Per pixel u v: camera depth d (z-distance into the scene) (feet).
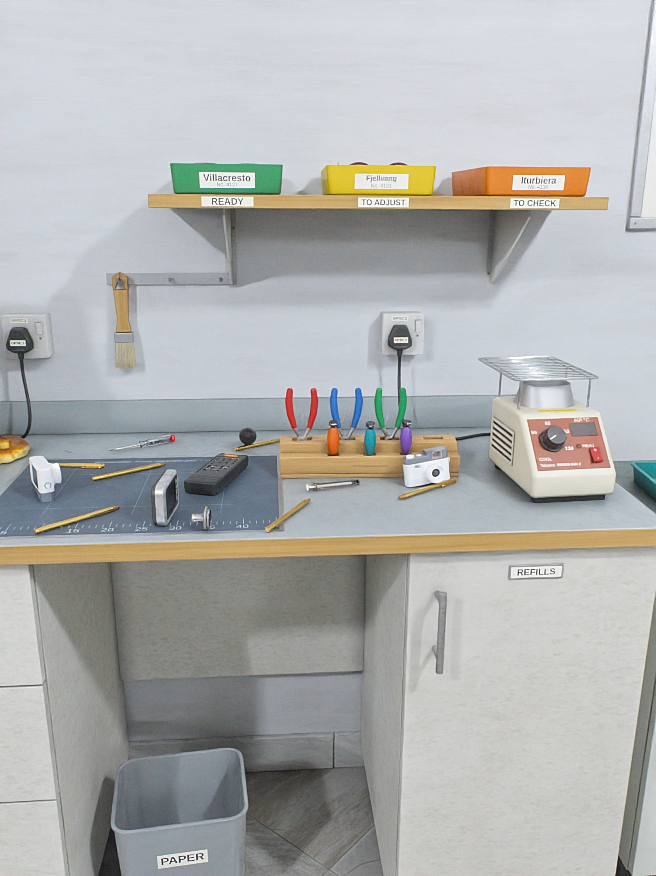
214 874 4.732
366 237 5.178
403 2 4.783
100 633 5.185
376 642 5.153
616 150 5.140
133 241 5.069
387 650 4.652
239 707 6.162
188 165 4.141
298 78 4.862
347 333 5.356
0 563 3.623
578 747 4.278
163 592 5.639
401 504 4.123
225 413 5.398
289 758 6.279
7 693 3.903
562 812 4.401
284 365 5.387
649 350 5.563
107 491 4.286
